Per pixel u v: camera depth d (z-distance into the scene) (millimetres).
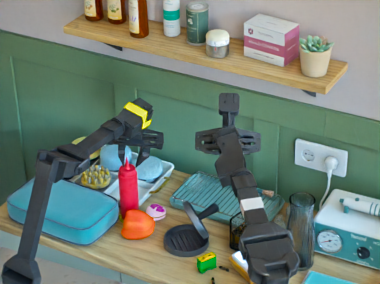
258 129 2726
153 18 2736
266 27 2454
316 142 2659
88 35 2678
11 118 3225
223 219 2664
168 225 2678
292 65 2476
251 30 2478
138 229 2586
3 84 3165
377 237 2431
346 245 2486
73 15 2882
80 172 2260
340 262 2524
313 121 2618
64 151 2304
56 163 2218
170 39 2623
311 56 2375
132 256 2562
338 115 2569
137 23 2607
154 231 2655
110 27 2698
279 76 2425
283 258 1838
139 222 2583
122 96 2926
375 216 2498
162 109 2883
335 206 2539
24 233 2258
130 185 2620
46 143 3211
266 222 1906
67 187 2716
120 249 2589
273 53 2467
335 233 2473
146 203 2771
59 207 2633
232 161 2017
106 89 2958
